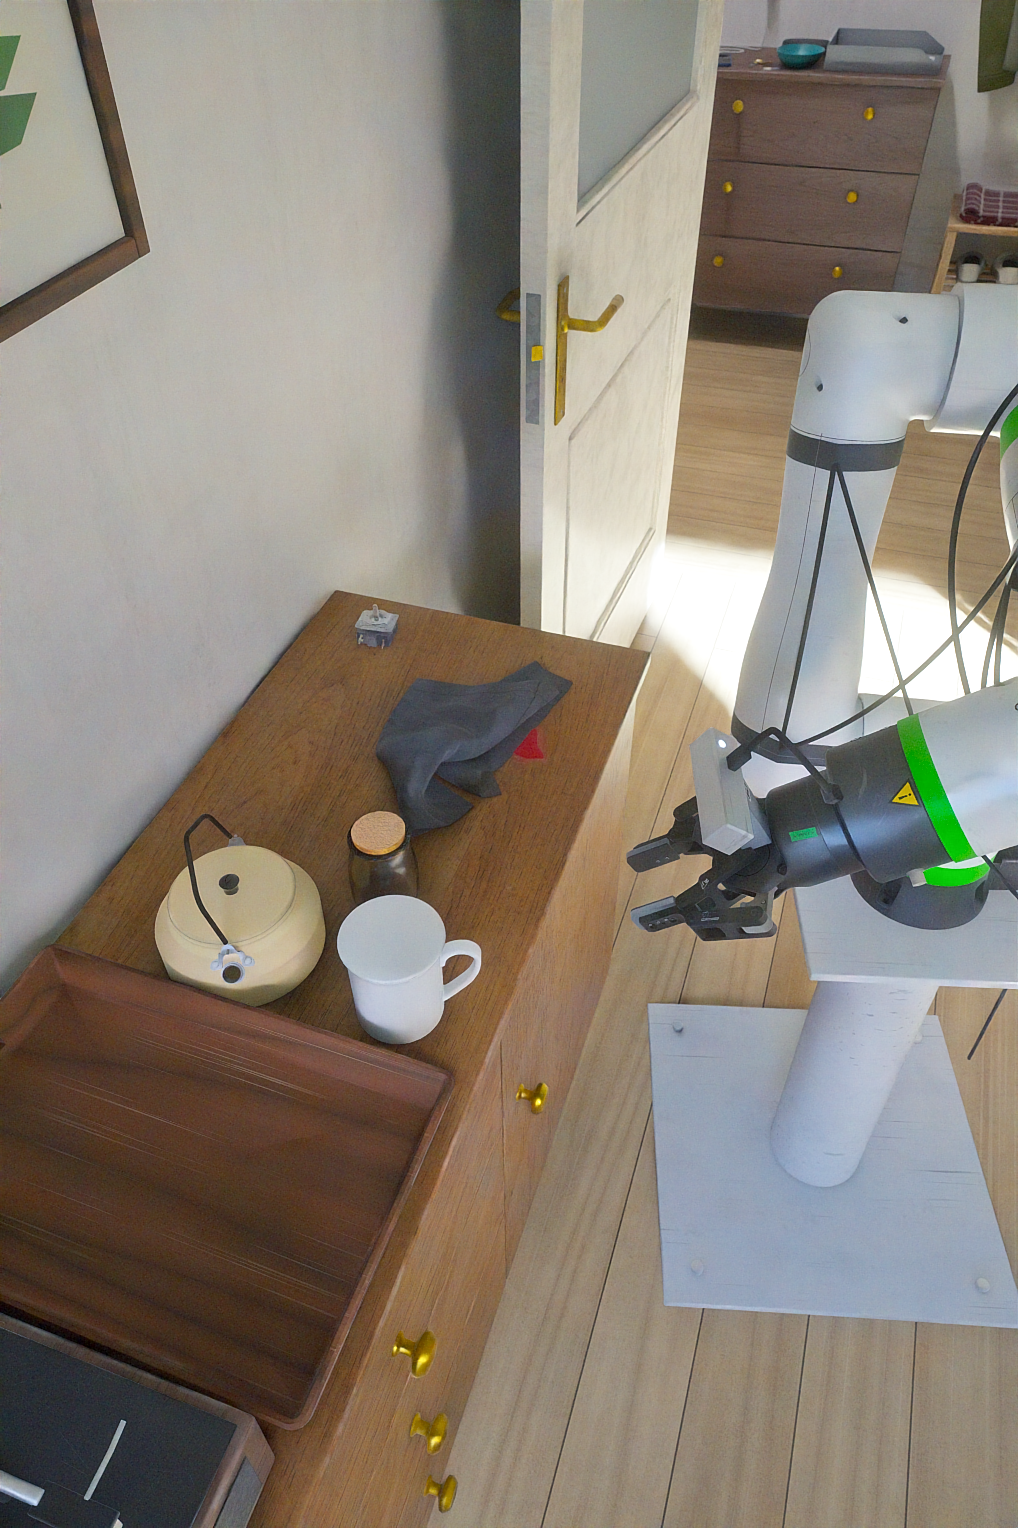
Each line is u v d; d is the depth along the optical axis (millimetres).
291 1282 796
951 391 937
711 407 3679
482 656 1339
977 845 701
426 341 1600
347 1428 748
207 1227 827
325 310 1294
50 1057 935
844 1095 1520
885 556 3007
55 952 971
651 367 2216
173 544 1101
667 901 798
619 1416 1493
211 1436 646
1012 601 2843
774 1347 1552
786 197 3647
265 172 1116
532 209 1430
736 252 3809
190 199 1010
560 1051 1439
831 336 953
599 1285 1615
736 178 3659
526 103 1351
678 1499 1425
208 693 1229
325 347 1313
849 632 1078
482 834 1122
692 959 2035
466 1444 1472
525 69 1327
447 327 1665
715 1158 1741
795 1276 1609
